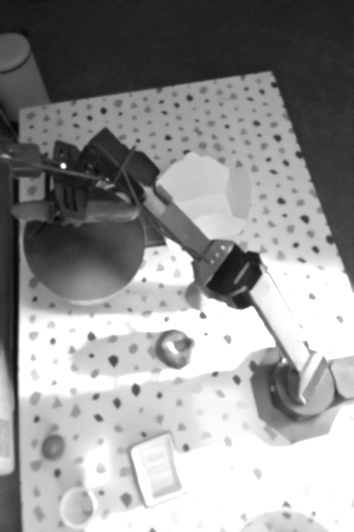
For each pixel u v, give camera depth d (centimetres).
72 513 82.9
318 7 282.1
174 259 111.8
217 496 88.0
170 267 110.8
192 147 128.0
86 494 88.2
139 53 265.1
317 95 246.3
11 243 200.8
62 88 253.5
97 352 101.5
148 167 67.8
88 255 87.4
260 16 278.3
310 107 242.4
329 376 89.9
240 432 93.2
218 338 102.3
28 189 122.6
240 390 97.0
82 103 136.7
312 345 96.8
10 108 224.5
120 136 130.5
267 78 139.6
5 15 286.9
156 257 112.2
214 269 70.1
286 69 256.1
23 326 104.8
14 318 191.8
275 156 125.7
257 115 132.8
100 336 103.2
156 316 105.0
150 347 101.7
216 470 90.1
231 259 72.3
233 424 93.9
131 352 101.3
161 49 266.2
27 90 217.4
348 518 85.3
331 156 227.0
